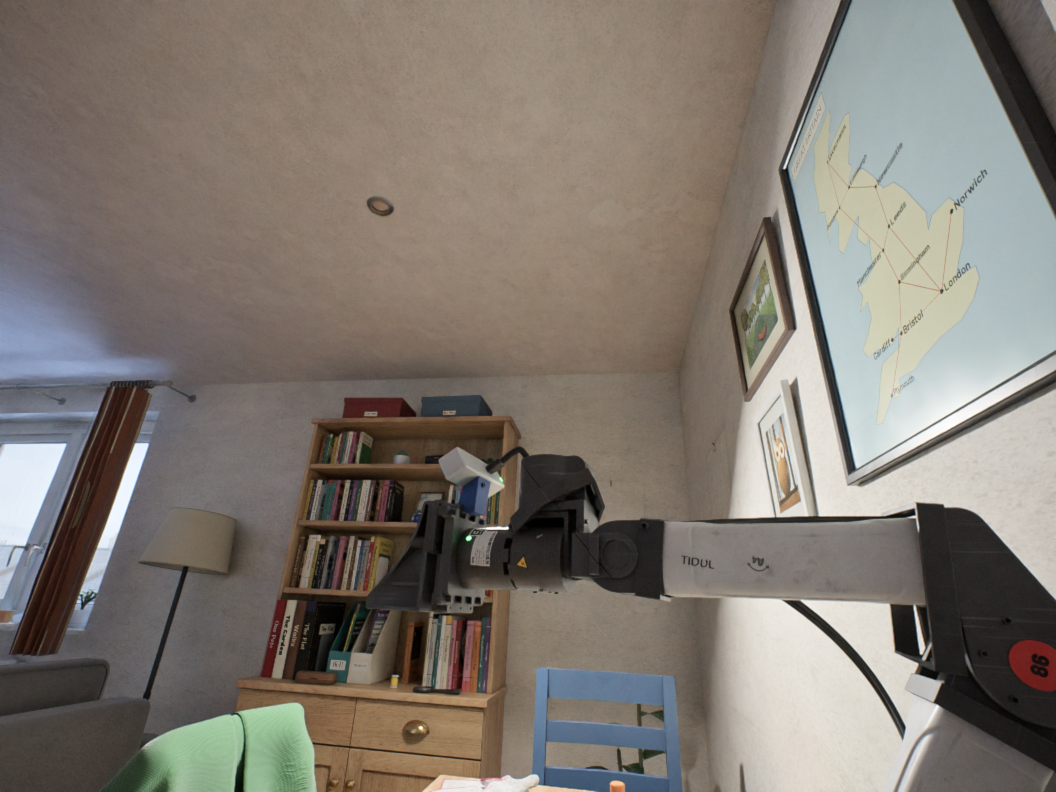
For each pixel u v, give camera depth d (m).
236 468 2.845
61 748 1.562
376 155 1.451
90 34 1.170
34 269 2.055
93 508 2.543
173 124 1.386
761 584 0.374
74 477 2.609
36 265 2.028
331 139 1.408
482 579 0.463
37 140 1.457
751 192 1.251
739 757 1.481
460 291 2.060
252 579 2.582
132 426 2.745
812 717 0.924
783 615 1.072
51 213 1.740
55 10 1.125
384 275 1.983
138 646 2.543
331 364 2.758
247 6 1.099
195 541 2.378
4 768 1.415
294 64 1.214
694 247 1.750
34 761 1.489
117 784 0.764
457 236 1.754
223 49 1.189
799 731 0.991
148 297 2.212
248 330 2.446
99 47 1.198
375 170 1.502
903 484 0.622
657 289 1.986
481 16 1.096
